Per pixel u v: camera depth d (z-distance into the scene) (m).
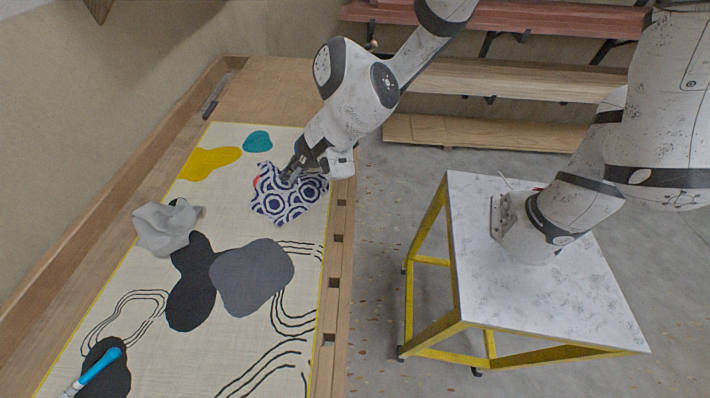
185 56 0.963
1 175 0.481
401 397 1.093
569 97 1.742
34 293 0.503
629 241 1.639
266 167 0.592
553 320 0.536
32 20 0.513
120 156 0.722
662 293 1.433
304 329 0.467
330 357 0.442
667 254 1.592
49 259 0.527
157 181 0.745
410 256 1.250
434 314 1.309
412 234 1.599
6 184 0.489
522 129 2.204
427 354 1.021
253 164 0.721
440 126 2.188
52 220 0.568
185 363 0.427
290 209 0.604
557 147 2.081
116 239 0.625
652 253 1.591
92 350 0.432
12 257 0.504
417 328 1.264
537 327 0.526
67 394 0.385
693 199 0.311
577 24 1.408
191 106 0.940
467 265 0.605
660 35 0.291
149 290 0.497
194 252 0.550
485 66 1.831
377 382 1.122
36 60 0.523
